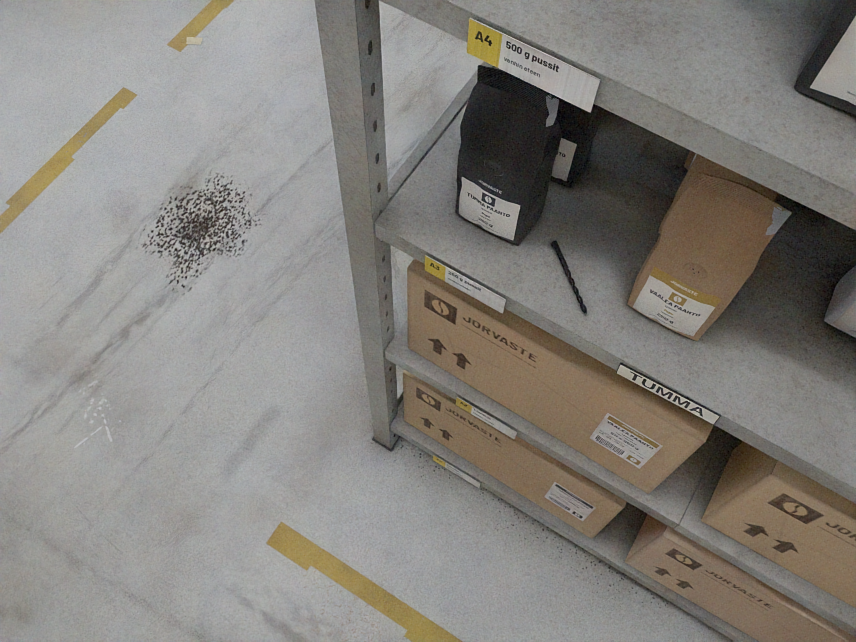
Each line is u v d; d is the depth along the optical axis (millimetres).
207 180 1940
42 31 2129
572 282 867
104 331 1770
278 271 1840
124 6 2171
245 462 1652
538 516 1467
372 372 1327
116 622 1519
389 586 1555
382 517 1610
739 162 537
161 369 1735
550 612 1540
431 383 1217
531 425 1172
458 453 1502
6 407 1693
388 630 1522
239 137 1995
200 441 1669
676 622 1537
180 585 1549
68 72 2072
